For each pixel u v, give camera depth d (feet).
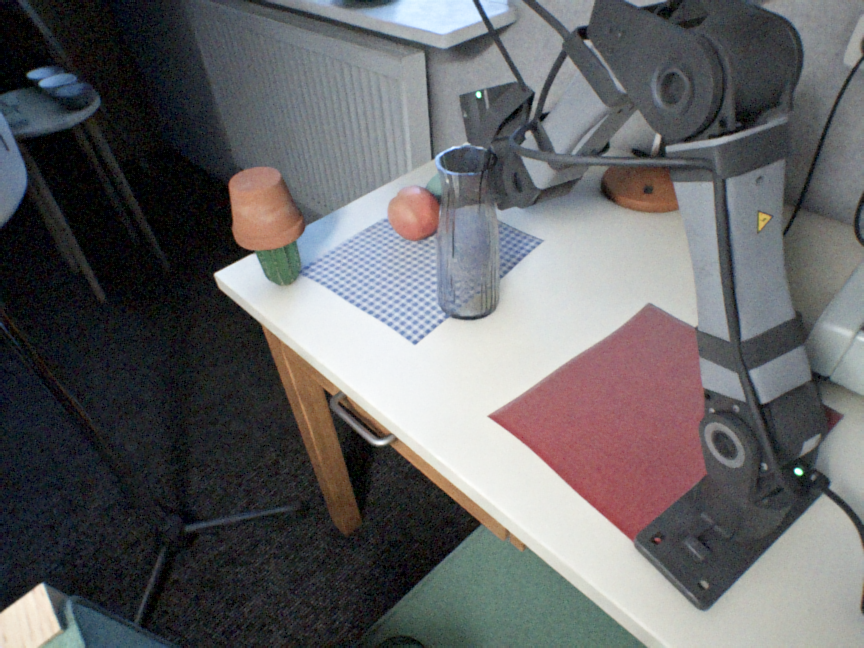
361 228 2.912
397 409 2.038
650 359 2.154
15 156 2.270
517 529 1.721
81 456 4.939
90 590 4.077
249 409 5.234
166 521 3.888
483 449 1.897
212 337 5.973
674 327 2.273
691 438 1.887
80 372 5.689
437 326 2.345
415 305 2.448
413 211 2.634
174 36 7.036
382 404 2.058
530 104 2.091
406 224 2.651
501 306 2.419
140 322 6.205
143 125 9.045
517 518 1.711
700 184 1.258
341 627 3.813
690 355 2.159
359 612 3.878
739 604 1.503
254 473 4.728
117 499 4.610
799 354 1.360
